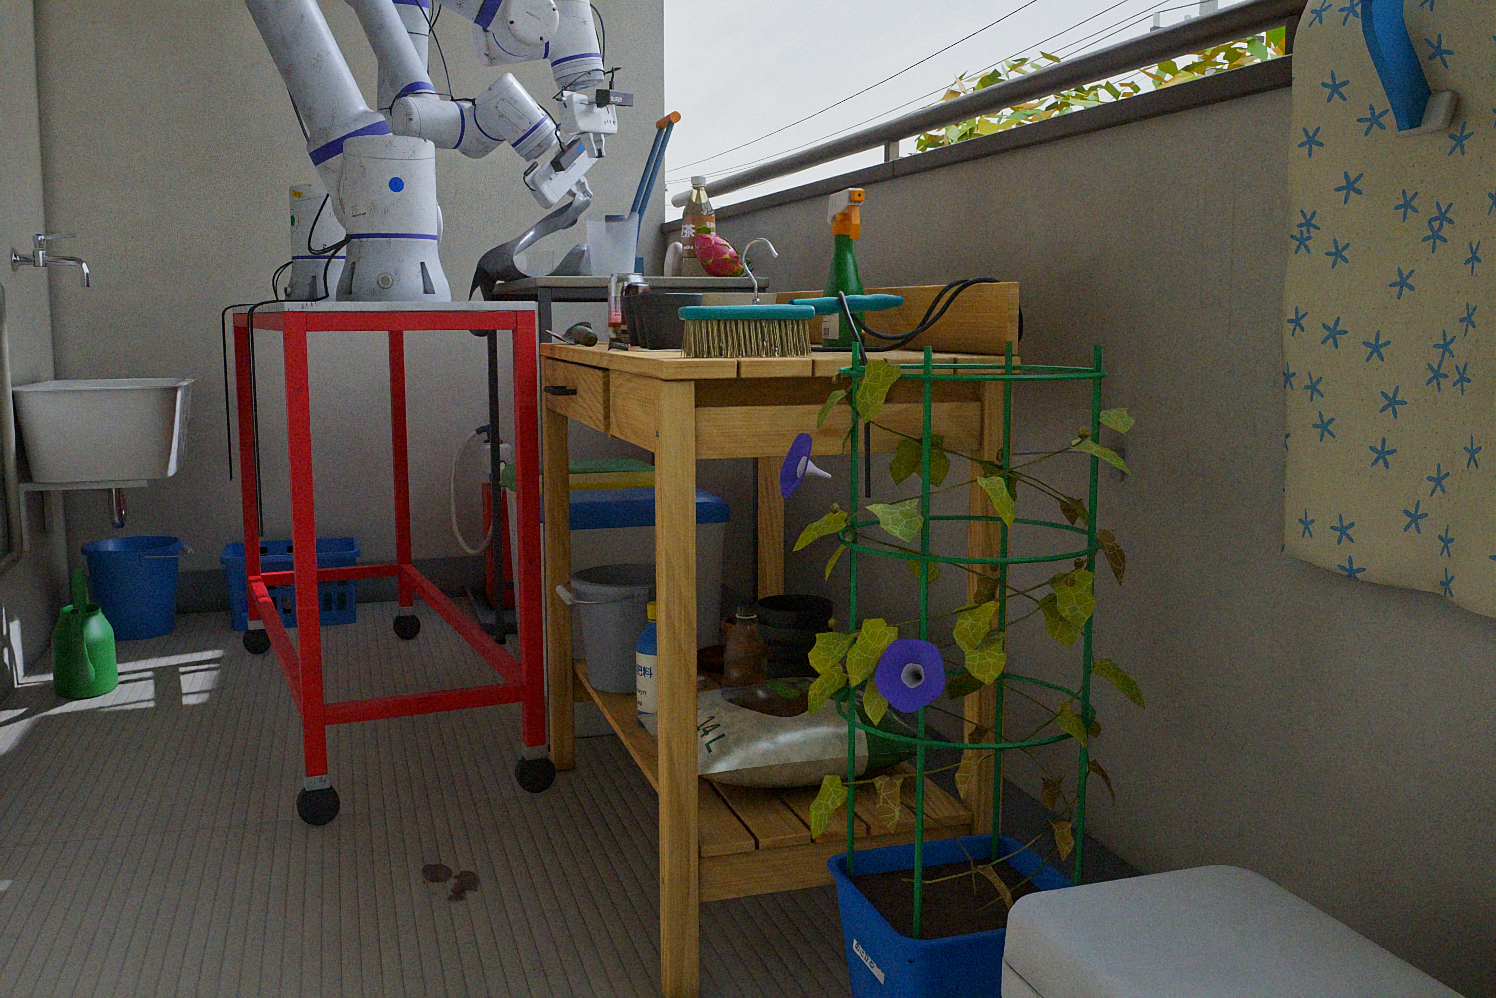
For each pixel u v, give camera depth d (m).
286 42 2.365
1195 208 1.588
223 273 3.745
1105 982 1.016
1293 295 1.367
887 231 2.477
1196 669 1.626
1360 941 1.073
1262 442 1.491
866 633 1.411
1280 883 1.488
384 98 3.160
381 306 2.171
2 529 3.011
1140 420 1.720
